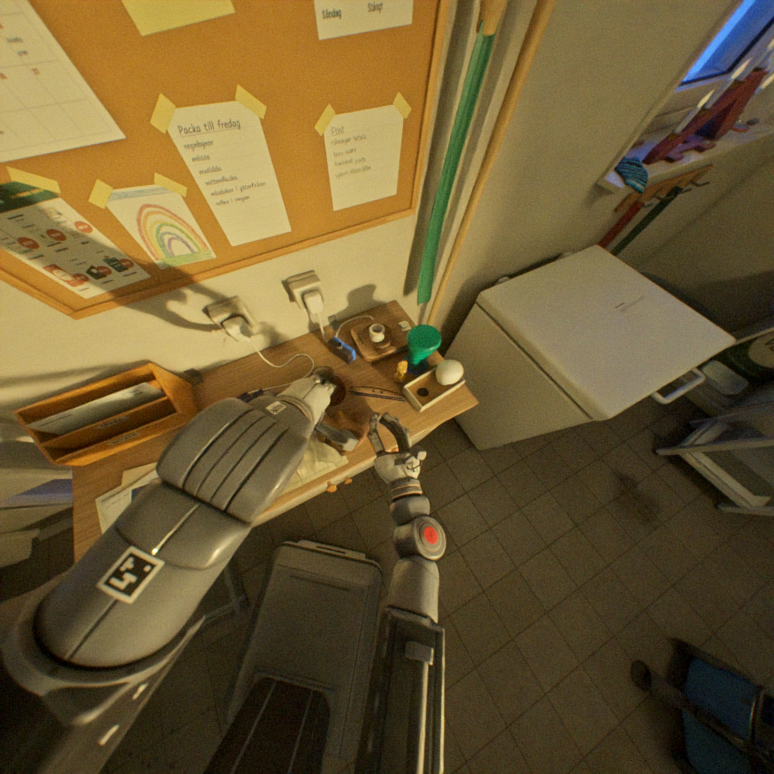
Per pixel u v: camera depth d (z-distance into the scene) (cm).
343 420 53.7
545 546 118.5
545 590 111.2
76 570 11.3
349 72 29.5
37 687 9.2
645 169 71.5
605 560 116.1
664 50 46.5
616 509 125.4
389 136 37.0
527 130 47.7
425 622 28.5
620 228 97.5
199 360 60.1
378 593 95.2
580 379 64.8
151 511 12.2
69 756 9.5
